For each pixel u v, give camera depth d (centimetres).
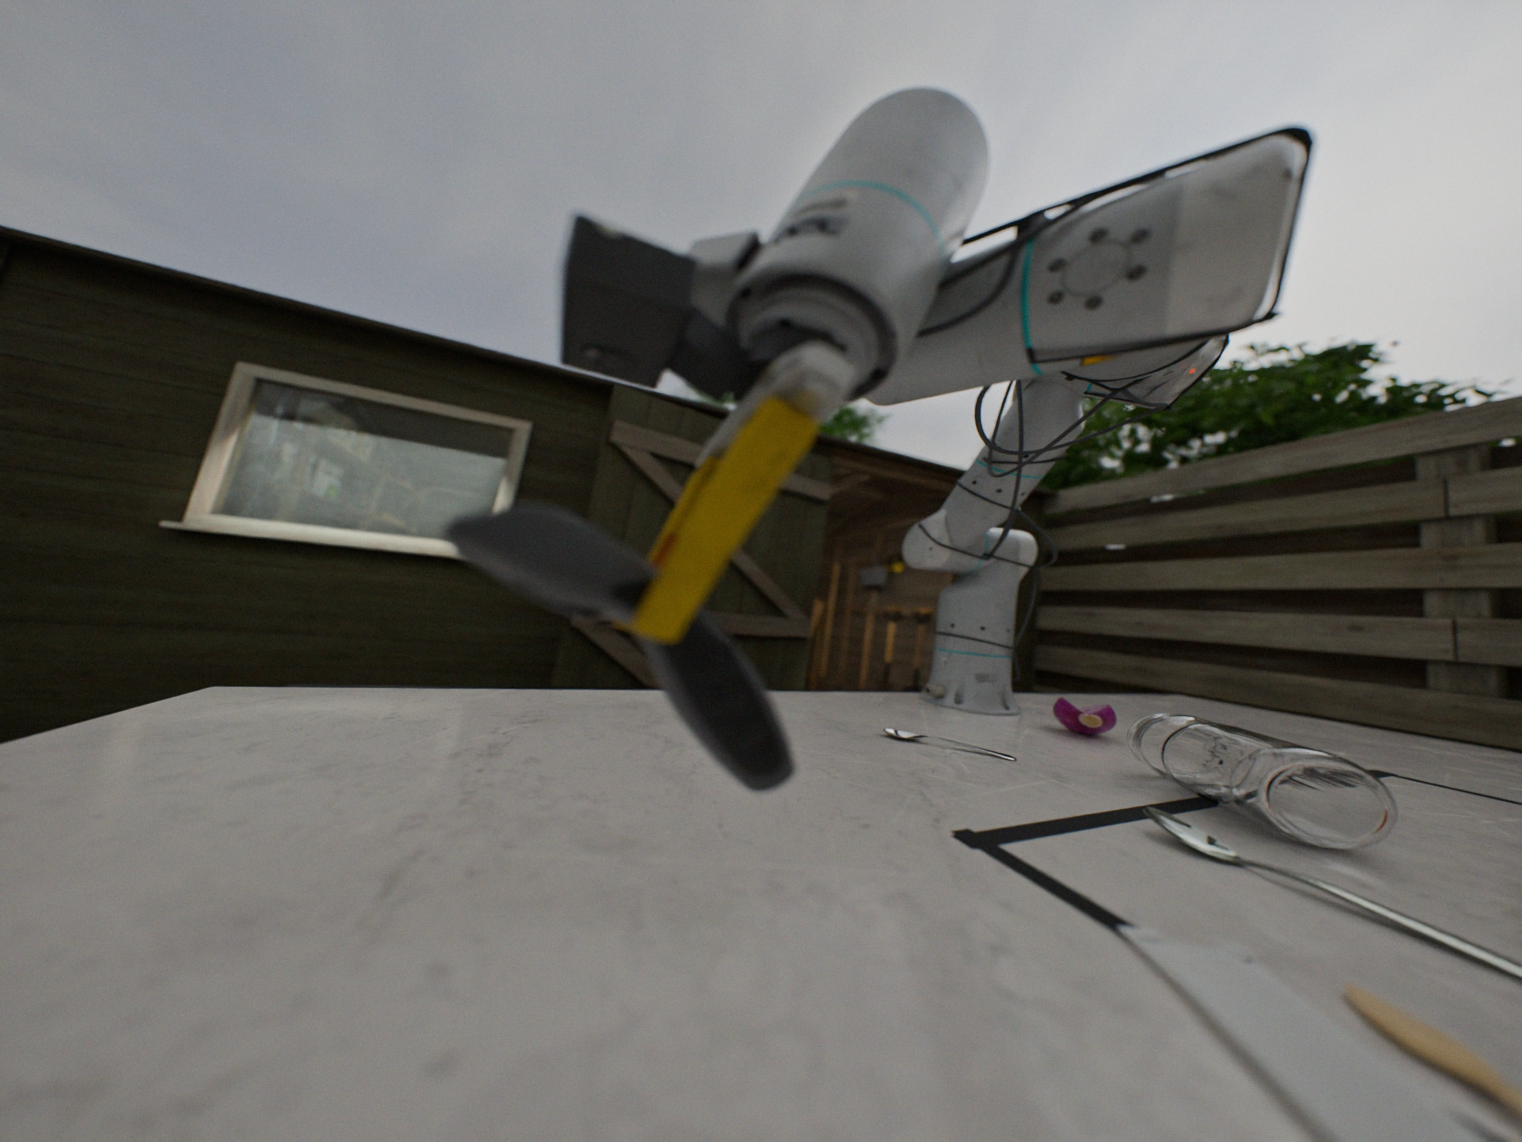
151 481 111.8
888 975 16.9
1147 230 20.0
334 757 32.2
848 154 20.9
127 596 108.8
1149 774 45.5
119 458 110.0
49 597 104.2
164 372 114.0
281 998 13.9
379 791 27.7
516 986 15.0
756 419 15.5
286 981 14.5
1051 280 22.8
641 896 20.1
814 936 18.6
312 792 26.8
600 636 127.0
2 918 15.9
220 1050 12.3
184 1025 12.8
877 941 18.6
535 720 45.4
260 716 39.4
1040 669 226.9
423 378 134.7
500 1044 13.1
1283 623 144.2
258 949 15.6
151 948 15.3
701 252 21.0
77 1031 12.4
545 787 30.3
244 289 114.6
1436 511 121.9
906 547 82.6
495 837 23.8
